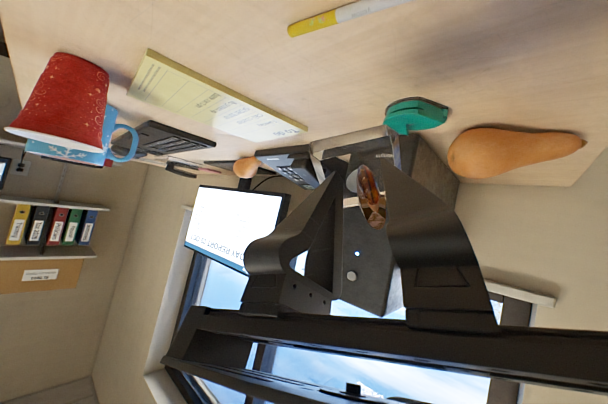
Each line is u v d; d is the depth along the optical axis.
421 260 0.066
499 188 0.525
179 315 1.550
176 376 1.433
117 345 1.824
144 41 0.216
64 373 1.953
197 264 1.571
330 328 0.070
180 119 0.430
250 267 0.097
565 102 0.205
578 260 0.432
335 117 0.313
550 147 0.247
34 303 1.782
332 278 0.118
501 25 0.143
